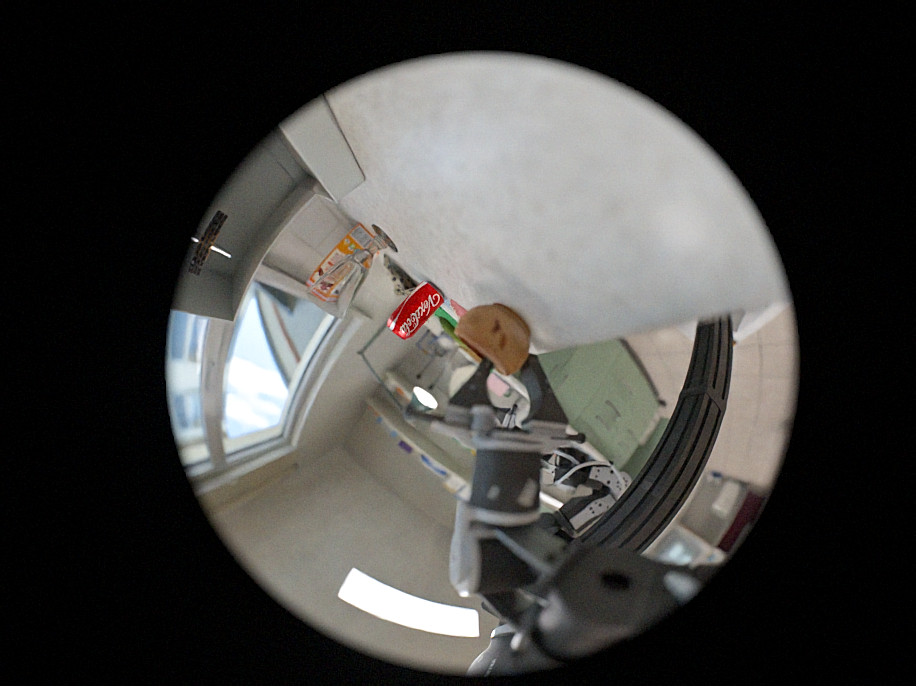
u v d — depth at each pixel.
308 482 0.729
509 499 0.081
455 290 0.228
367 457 1.393
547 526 0.219
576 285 0.074
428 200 0.081
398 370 1.436
